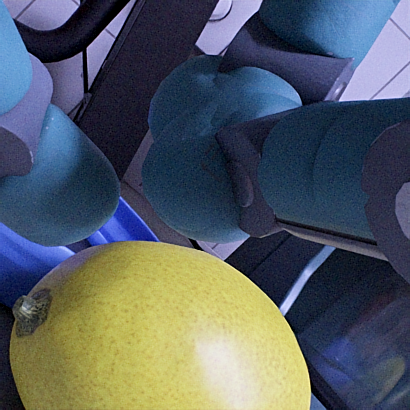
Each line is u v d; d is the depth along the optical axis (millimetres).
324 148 66
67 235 104
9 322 218
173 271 162
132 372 146
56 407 150
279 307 321
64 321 151
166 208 88
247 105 86
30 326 158
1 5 78
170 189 86
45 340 151
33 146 89
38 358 152
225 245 706
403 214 55
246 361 157
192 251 177
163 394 146
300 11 88
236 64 92
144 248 170
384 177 57
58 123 96
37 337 154
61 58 417
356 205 62
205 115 88
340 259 398
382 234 60
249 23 92
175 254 170
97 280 157
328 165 65
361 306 405
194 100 91
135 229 362
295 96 89
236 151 82
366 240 64
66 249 213
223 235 89
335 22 87
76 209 101
